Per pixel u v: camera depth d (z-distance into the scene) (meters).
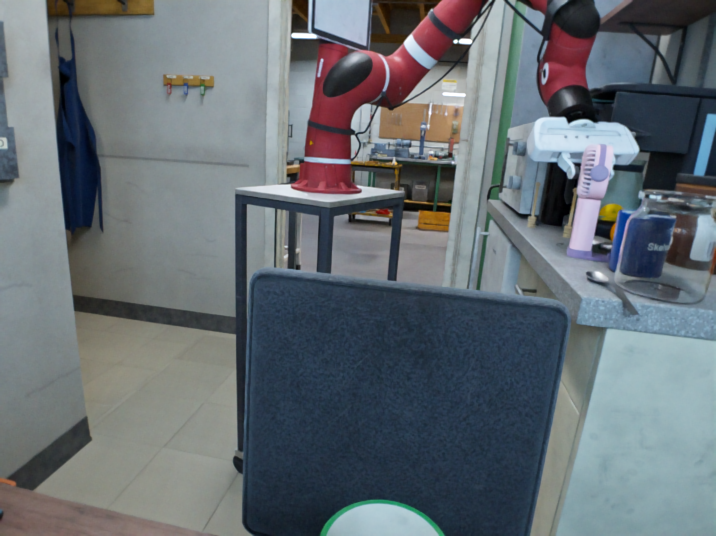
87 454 1.509
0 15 1.080
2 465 1.230
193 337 2.454
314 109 1.216
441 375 0.593
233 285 2.463
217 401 1.880
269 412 0.645
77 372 1.493
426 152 8.003
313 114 1.221
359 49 1.279
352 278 0.605
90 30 2.234
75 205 2.360
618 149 0.825
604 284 0.645
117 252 2.538
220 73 2.179
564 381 0.732
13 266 1.209
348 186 1.304
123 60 2.245
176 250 2.468
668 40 1.441
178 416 1.759
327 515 0.659
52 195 1.314
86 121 2.330
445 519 0.625
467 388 0.589
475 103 2.054
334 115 1.201
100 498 1.331
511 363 0.573
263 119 2.201
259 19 2.083
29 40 1.171
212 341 2.422
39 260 1.294
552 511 0.710
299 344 0.615
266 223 2.323
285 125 2.235
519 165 1.314
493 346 0.572
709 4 1.111
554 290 0.711
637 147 0.829
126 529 0.380
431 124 7.842
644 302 0.574
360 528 0.308
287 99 2.220
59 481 1.380
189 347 2.336
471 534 0.627
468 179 2.096
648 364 0.590
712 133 0.878
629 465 0.631
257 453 0.663
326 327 0.605
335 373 0.614
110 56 2.251
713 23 1.173
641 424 0.613
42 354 1.339
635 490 0.640
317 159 1.255
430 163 7.390
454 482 0.615
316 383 0.620
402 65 1.267
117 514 0.395
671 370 0.587
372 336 0.599
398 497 0.629
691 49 1.295
